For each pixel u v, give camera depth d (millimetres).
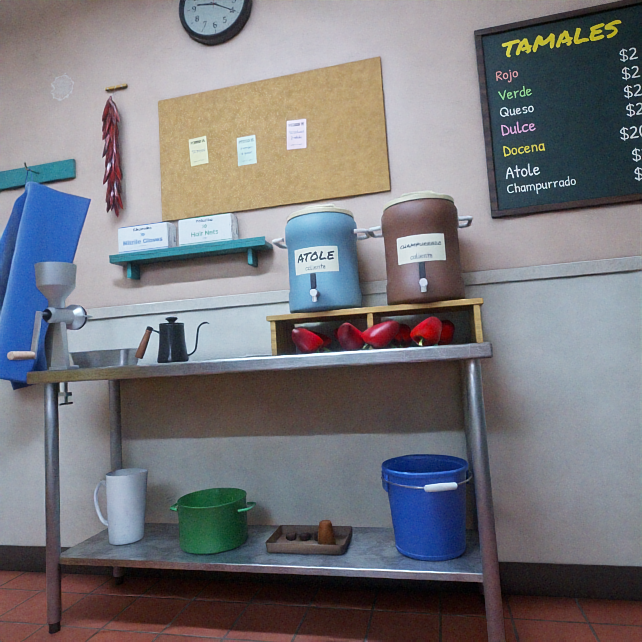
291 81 1856
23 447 2036
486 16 1713
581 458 1545
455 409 1645
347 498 1708
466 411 1565
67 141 2093
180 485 1859
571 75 1628
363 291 1737
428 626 1413
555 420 1571
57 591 1516
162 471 1880
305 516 1738
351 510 1702
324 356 1326
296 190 1820
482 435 1247
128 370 1463
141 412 1919
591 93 1609
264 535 1608
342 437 1727
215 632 1451
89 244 2030
